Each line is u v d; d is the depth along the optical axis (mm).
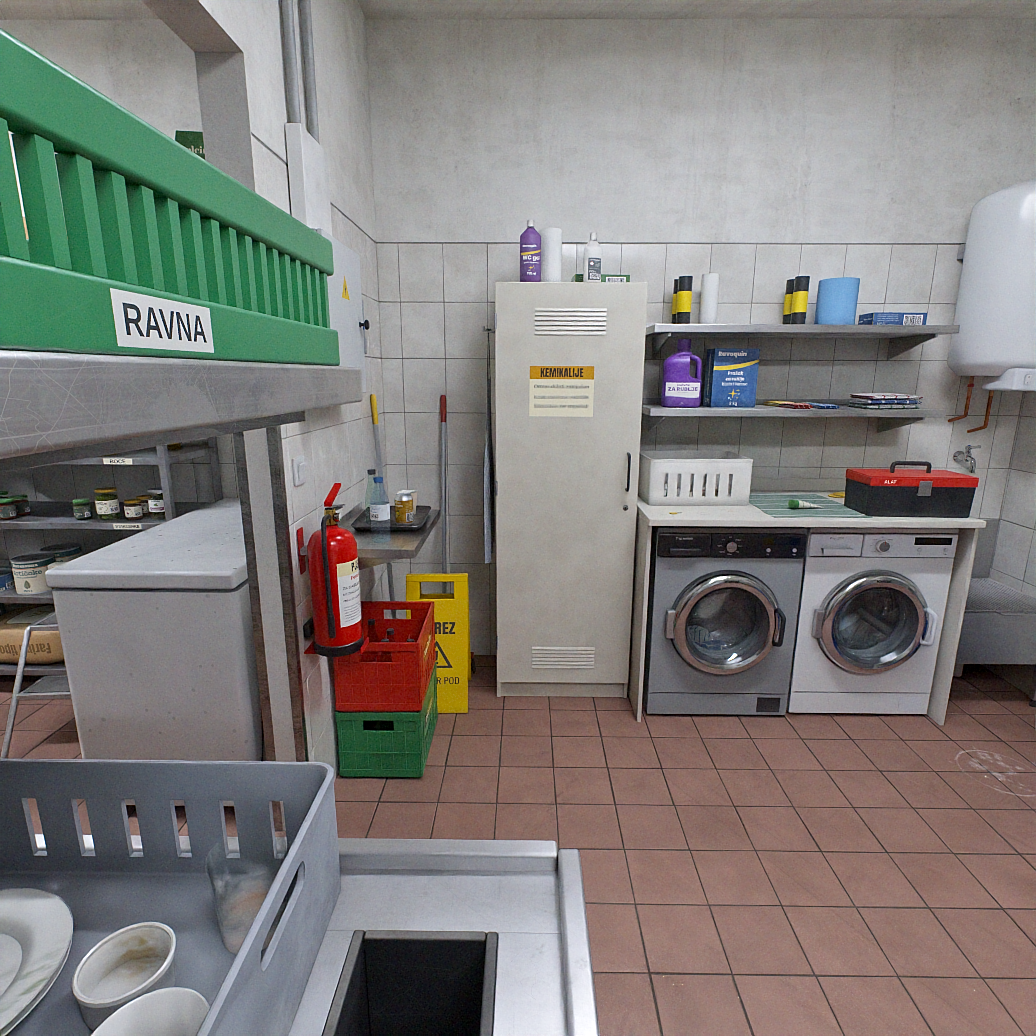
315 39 1979
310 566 1829
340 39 2240
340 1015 553
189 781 672
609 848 1928
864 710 2670
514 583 2678
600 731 2562
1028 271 2402
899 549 2494
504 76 2628
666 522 2391
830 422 2949
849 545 2493
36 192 212
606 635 2729
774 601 2492
